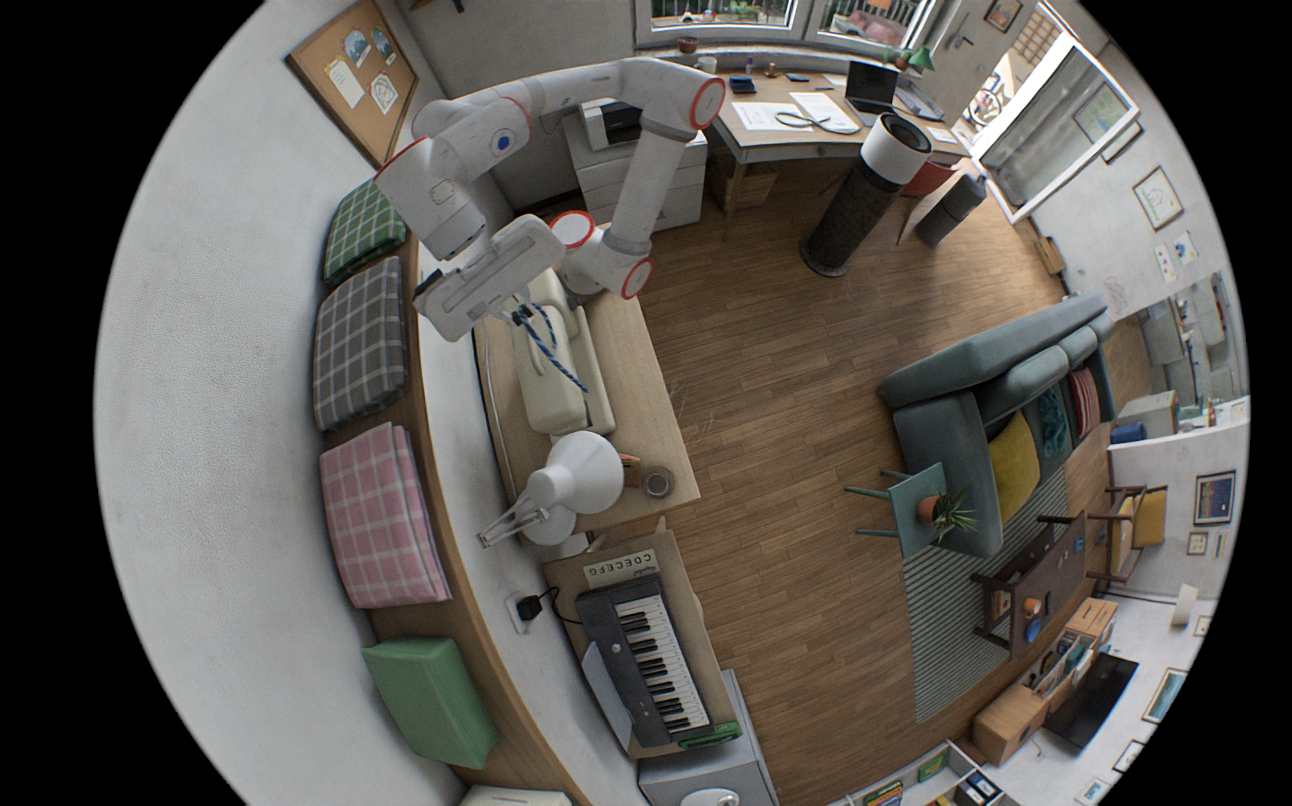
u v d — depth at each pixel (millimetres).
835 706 1417
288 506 245
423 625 310
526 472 890
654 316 1730
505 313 442
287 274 279
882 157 939
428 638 300
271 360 253
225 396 169
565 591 919
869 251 1802
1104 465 1585
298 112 197
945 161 1224
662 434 905
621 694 809
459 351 857
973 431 1045
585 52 934
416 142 231
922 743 1314
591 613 848
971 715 1321
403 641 284
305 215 301
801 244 1777
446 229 304
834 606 1517
